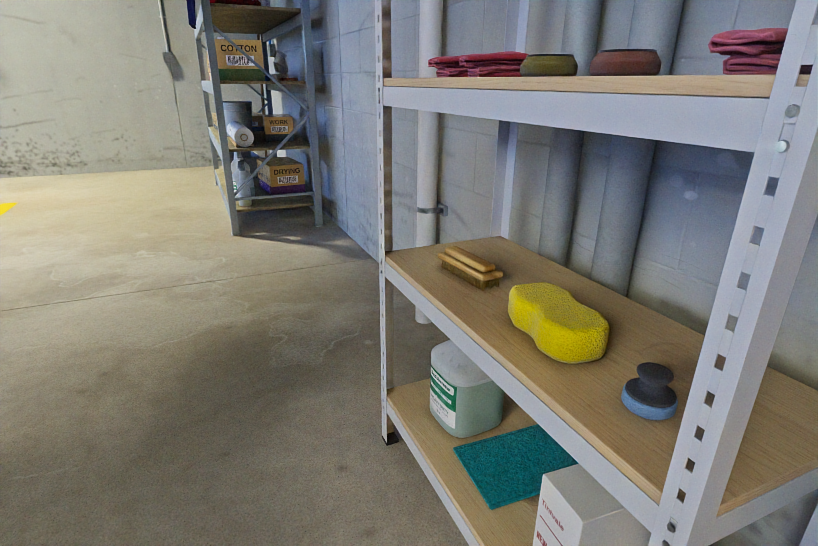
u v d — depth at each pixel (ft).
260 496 3.958
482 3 4.863
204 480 4.113
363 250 9.714
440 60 3.022
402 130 7.146
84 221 11.586
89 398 5.161
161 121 17.887
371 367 5.749
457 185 5.873
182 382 5.443
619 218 3.280
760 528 2.996
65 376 5.541
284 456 4.380
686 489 1.513
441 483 3.424
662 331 2.678
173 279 8.250
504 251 3.925
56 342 6.255
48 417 4.868
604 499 2.283
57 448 4.460
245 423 4.799
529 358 2.409
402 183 7.433
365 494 3.983
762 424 1.952
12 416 4.879
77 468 4.232
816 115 1.058
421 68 5.595
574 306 2.518
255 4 9.559
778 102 1.122
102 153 17.492
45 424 4.769
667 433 1.899
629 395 2.019
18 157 16.556
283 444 4.525
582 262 4.088
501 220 4.283
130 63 16.904
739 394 1.338
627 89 1.514
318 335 6.464
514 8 3.644
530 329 2.567
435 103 2.681
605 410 2.030
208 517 3.765
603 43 3.559
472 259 3.269
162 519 3.746
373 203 8.822
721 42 1.450
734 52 1.493
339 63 9.476
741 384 1.323
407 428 3.931
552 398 2.105
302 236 10.564
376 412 4.969
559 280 3.358
